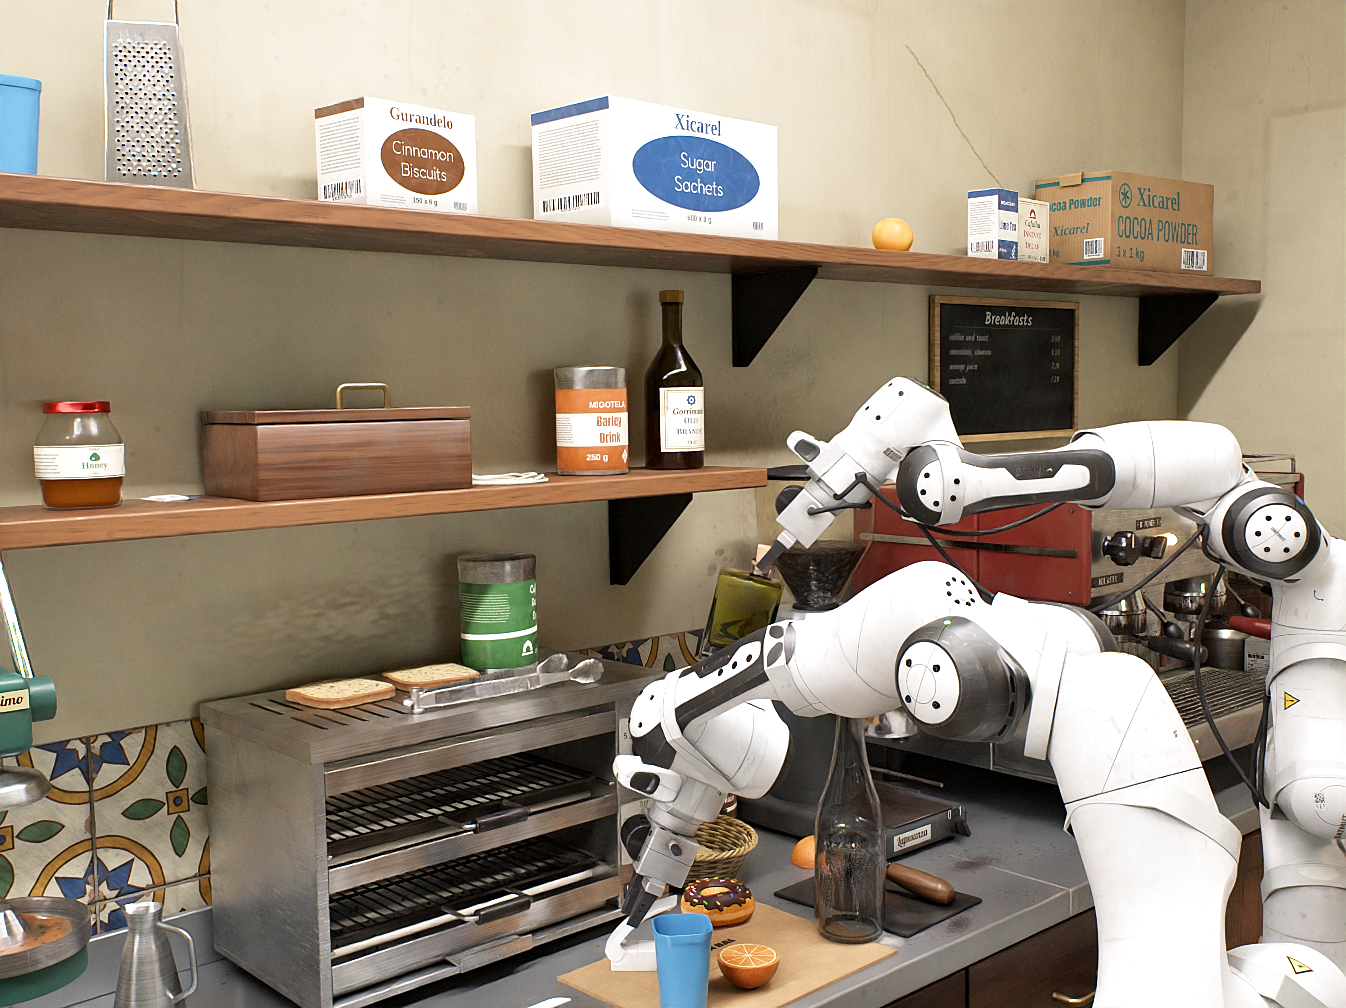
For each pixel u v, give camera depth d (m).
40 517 1.382
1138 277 2.694
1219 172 3.136
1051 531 2.112
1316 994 1.056
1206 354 3.189
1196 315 3.020
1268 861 1.773
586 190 1.863
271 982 1.579
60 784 1.597
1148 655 2.614
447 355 1.909
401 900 1.808
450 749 1.583
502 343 1.969
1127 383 3.098
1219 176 3.136
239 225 1.526
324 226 1.546
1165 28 3.116
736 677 1.368
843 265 2.143
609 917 1.757
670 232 1.884
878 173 2.493
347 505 1.580
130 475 1.630
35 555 1.564
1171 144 3.164
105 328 1.601
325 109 1.667
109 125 1.487
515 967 1.671
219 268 1.687
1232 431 3.157
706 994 1.515
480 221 1.679
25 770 1.201
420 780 1.754
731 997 1.566
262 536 1.743
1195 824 1.056
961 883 1.926
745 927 1.769
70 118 1.564
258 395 1.729
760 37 2.276
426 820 1.596
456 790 1.842
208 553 1.698
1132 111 3.046
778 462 2.362
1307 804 1.651
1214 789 2.352
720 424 2.265
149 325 1.635
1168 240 2.797
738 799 2.197
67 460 1.440
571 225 1.771
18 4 1.522
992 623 1.162
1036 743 1.123
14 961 1.145
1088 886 1.926
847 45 2.418
